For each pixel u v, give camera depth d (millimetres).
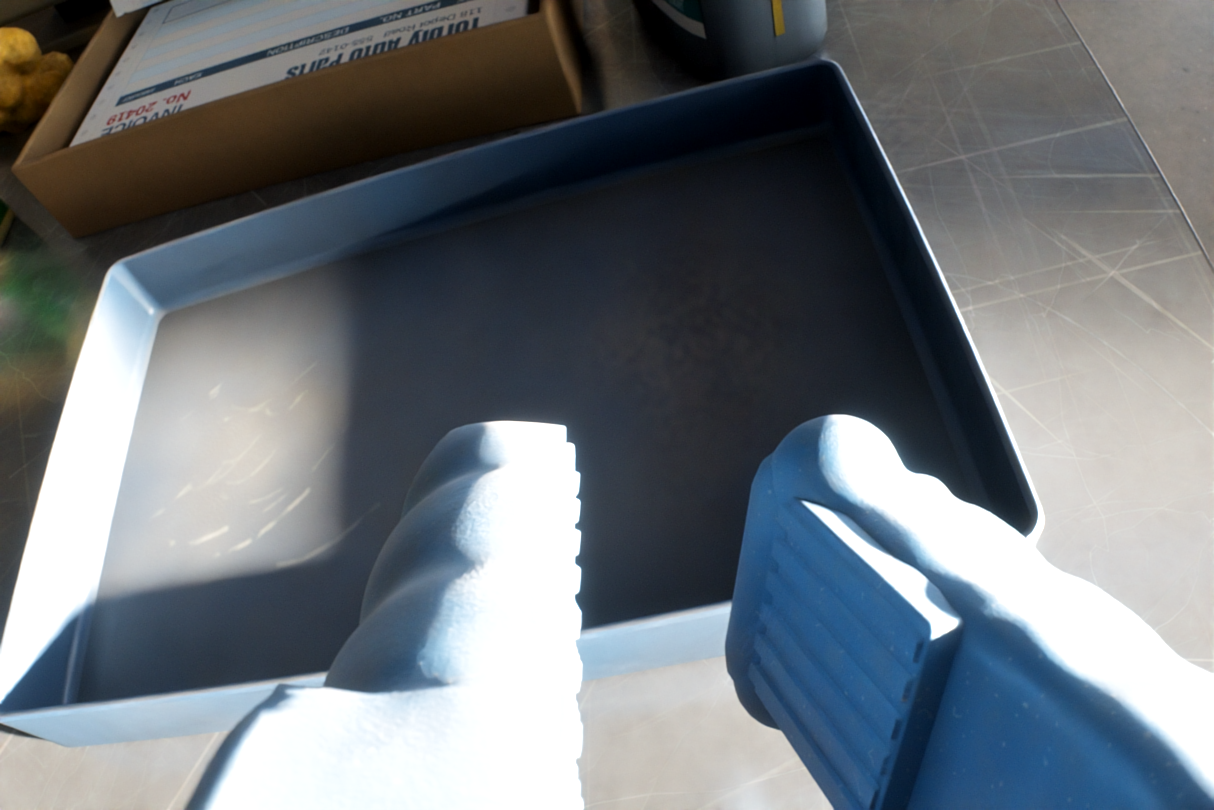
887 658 89
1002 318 258
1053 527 219
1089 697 71
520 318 302
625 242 310
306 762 52
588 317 295
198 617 267
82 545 287
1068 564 212
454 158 315
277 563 271
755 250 293
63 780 250
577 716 69
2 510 324
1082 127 293
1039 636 79
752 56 334
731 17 320
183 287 352
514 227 329
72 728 235
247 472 295
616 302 295
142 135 368
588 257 310
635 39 386
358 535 269
